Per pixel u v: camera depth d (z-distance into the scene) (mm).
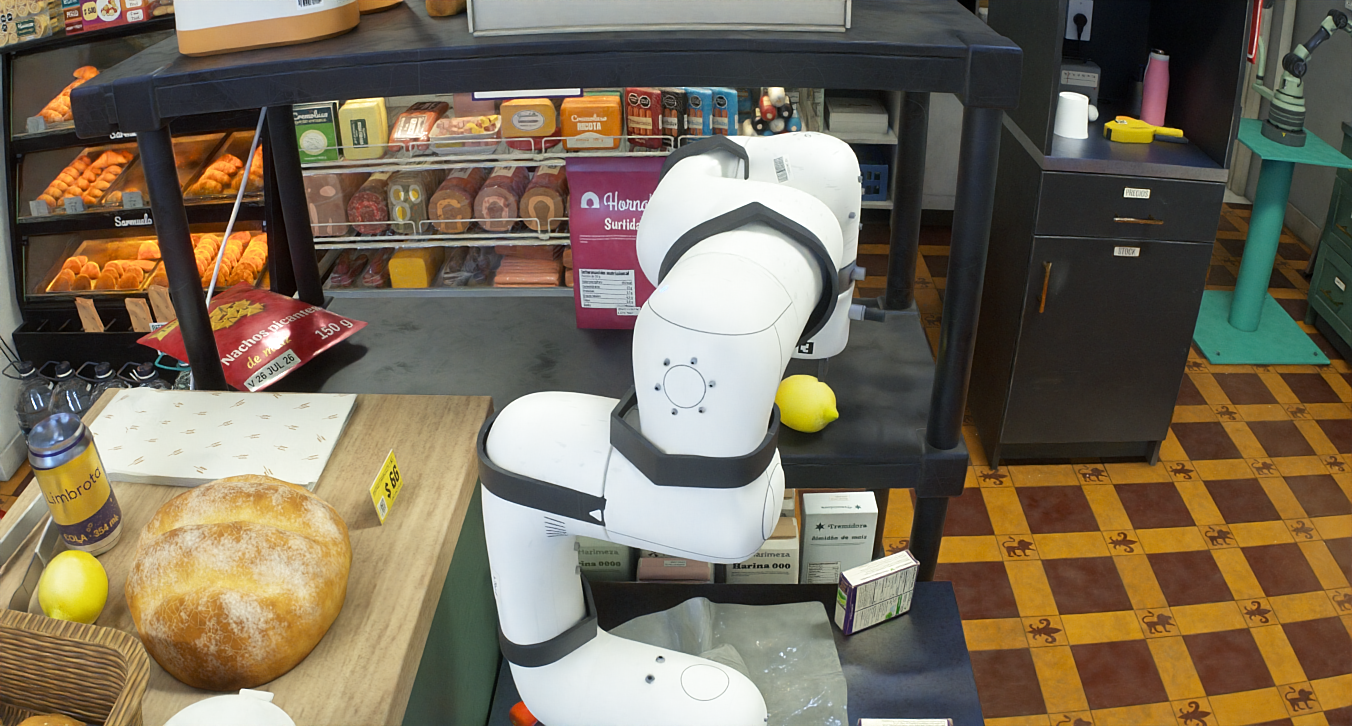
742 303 477
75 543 750
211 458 880
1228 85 2093
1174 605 2149
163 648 638
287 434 917
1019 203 2395
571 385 1181
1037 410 2535
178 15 896
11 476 2646
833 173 644
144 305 2552
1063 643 2081
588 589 659
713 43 835
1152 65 2358
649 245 597
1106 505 2499
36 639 576
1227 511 2436
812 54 836
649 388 488
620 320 1290
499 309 1353
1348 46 3502
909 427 1091
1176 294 2340
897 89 847
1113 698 1922
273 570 670
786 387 1072
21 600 689
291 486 775
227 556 661
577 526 543
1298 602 2100
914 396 1146
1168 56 2332
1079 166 2188
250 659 643
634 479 518
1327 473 2544
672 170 636
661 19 869
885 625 1043
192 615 635
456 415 966
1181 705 1878
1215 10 2112
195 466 869
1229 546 2312
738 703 618
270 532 681
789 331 503
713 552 519
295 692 652
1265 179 3018
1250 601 2128
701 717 613
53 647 576
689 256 523
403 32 919
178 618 634
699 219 582
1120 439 2573
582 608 654
